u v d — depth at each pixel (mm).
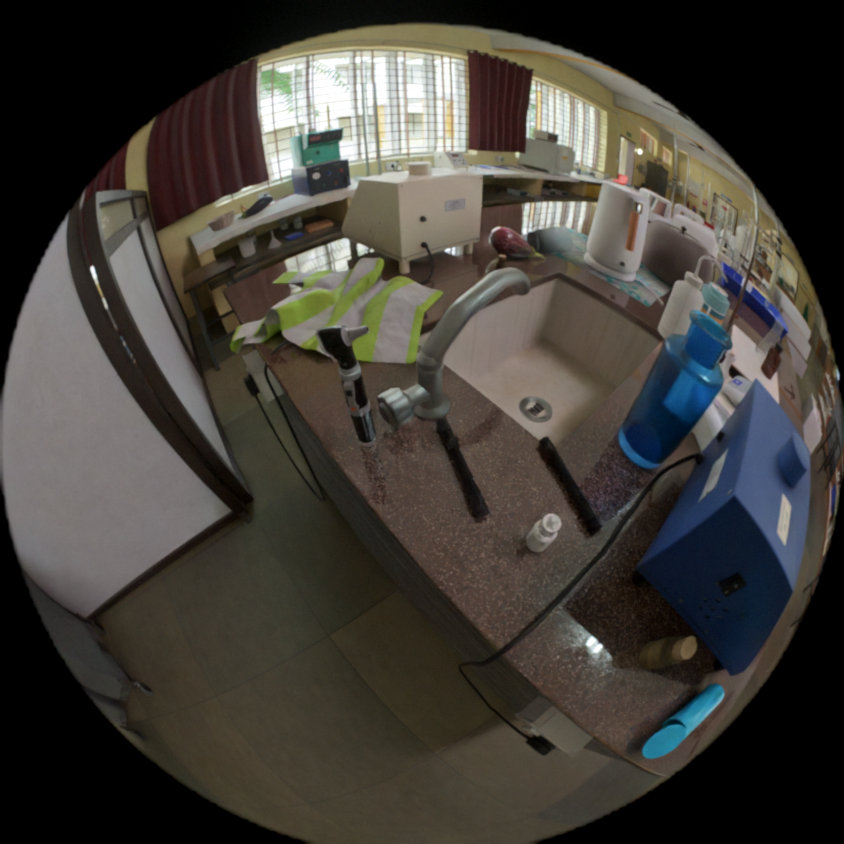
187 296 2242
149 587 1063
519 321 749
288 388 477
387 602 1115
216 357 1984
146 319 832
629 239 584
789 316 1751
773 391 446
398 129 2328
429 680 938
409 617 1081
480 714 848
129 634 889
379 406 394
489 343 730
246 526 1284
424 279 663
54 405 456
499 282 352
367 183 555
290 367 506
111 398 630
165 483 937
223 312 1966
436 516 357
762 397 204
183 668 864
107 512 780
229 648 963
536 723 288
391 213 567
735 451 194
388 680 939
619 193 528
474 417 436
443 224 628
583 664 250
